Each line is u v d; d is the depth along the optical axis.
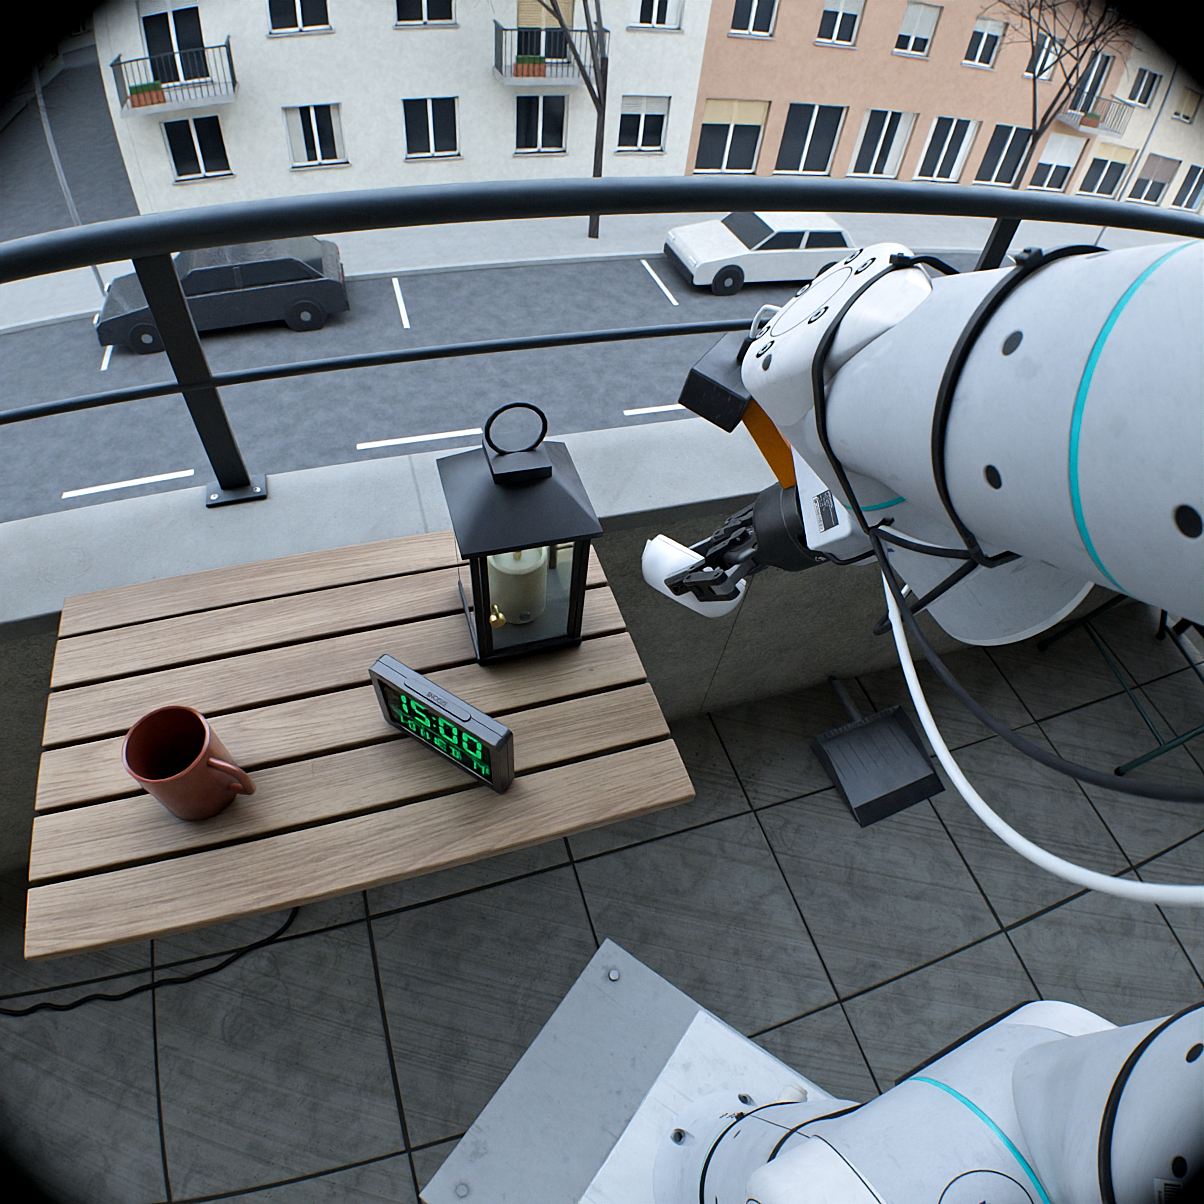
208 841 0.627
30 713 0.927
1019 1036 0.327
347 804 0.663
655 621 1.246
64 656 0.726
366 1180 1.031
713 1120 0.568
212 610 0.789
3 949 1.163
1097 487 0.164
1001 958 1.336
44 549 0.845
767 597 1.300
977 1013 1.269
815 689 1.700
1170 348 0.139
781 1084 0.640
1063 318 0.175
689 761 1.551
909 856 1.458
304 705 0.722
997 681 1.765
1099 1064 0.239
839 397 0.288
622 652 0.800
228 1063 1.111
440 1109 1.109
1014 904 1.409
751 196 0.816
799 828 1.477
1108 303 0.162
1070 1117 0.234
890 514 0.343
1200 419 0.131
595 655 0.794
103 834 0.618
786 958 1.312
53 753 0.659
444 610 0.813
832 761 1.578
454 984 1.235
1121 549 0.166
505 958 1.270
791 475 0.523
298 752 0.690
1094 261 0.181
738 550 0.578
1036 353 0.181
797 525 0.522
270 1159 1.031
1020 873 1.452
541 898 1.343
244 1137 1.045
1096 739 1.682
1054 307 0.180
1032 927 1.380
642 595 1.170
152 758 0.624
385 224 0.719
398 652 0.772
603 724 0.742
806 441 0.337
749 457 1.075
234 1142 1.038
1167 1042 0.213
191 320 0.741
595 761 0.715
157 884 0.598
